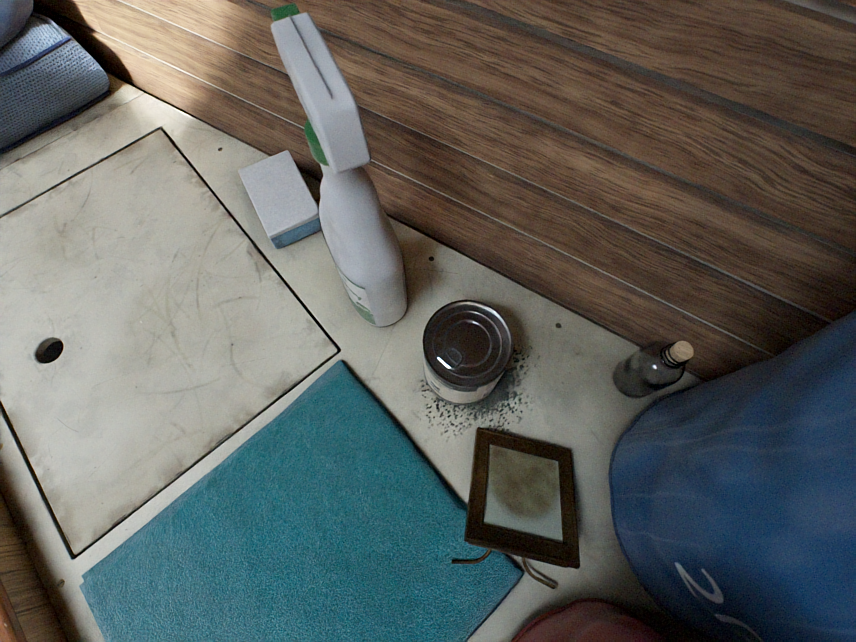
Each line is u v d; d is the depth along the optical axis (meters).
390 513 0.384
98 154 0.548
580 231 0.410
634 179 0.346
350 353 0.450
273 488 0.392
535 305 0.471
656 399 0.433
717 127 0.290
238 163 0.542
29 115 0.531
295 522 0.382
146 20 0.498
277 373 0.442
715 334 0.417
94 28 0.563
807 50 0.241
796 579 0.199
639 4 0.263
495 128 0.375
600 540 0.385
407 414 0.427
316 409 0.418
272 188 0.486
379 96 0.412
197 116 0.583
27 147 0.552
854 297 0.326
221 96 0.534
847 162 0.270
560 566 0.341
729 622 0.258
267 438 0.407
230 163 0.542
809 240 0.318
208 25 0.454
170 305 0.470
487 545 0.333
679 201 0.341
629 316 0.450
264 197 0.482
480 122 0.378
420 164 0.450
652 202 0.352
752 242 0.335
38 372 0.442
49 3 0.570
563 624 0.315
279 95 0.480
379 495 0.390
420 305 0.470
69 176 0.535
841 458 0.180
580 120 0.333
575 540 0.344
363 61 0.392
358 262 0.349
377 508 0.386
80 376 0.440
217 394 0.434
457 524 0.380
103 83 0.564
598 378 0.441
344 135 0.237
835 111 0.254
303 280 0.481
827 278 0.326
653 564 0.314
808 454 0.193
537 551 0.333
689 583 0.273
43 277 0.483
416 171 0.461
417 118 0.409
